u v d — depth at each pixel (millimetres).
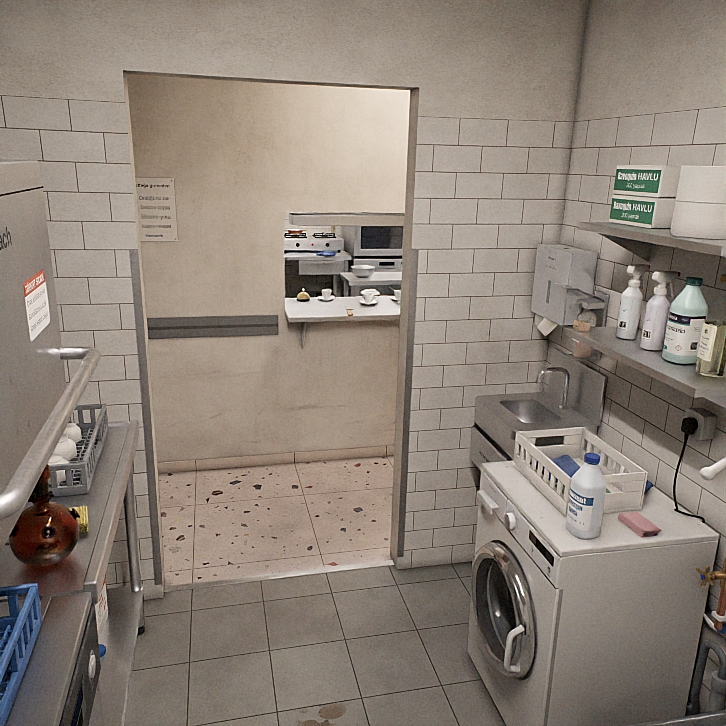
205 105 3453
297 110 3559
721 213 1693
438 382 2865
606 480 1993
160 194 3525
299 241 6799
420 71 2469
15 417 1018
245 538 3328
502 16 2478
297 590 2941
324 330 3955
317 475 4004
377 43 2407
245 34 2304
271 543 3290
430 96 2503
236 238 3683
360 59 2410
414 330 2767
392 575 3063
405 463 2946
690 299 1852
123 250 2421
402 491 2985
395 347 4090
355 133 3661
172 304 3712
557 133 2657
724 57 1897
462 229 2685
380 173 3756
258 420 4030
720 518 1978
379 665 2524
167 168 3501
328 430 4154
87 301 2445
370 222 3815
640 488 2030
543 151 2665
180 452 3978
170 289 3685
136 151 3445
